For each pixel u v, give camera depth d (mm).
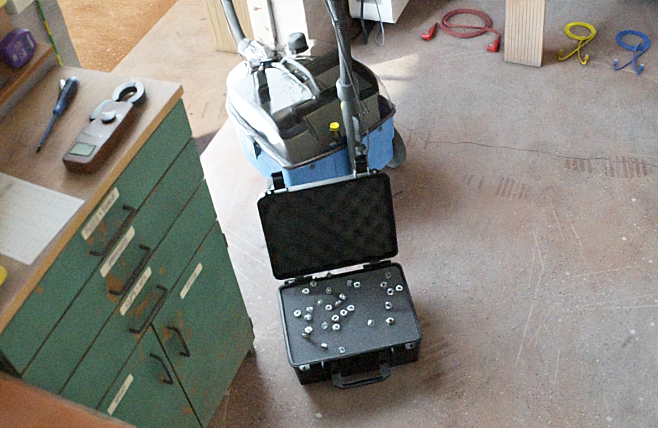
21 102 1502
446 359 2029
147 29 3327
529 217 2334
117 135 1362
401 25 3111
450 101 2749
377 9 2844
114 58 3199
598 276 2149
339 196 2020
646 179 2383
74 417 1061
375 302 2050
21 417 1073
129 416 1533
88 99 1476
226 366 1922
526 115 2655
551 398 1906
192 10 3386
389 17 2954
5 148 1405
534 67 2835
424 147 2600
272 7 2738
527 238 2279
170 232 1550
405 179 2507
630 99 2655
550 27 3002
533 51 2792
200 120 2836
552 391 1920
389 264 2125
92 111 1447
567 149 2517
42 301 1216
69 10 3548
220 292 1811
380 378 1949
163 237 1536
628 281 2123
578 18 3028
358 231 2091
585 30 2966
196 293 1703
